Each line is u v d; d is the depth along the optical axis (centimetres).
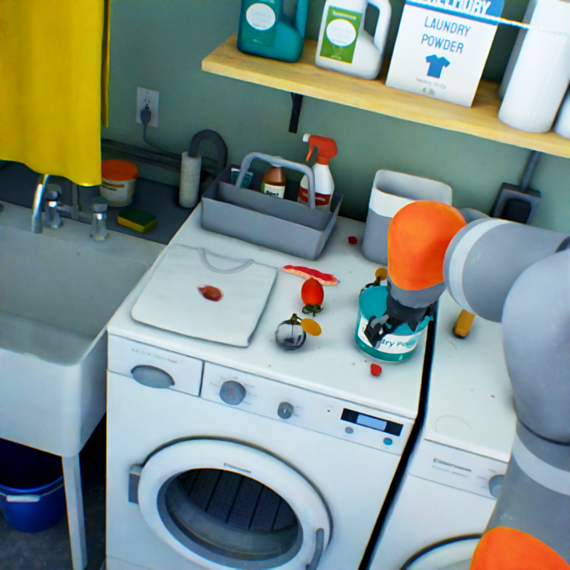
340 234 196.0
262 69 165.3
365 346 153.9
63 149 156.7
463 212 111.4
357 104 161.2
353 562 175.7
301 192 188.4
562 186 197.4
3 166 220.2
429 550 161.3
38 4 137.6
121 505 185.6
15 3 140.4
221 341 149.8
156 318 151.7
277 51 170.4
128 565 201.5
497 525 87.7
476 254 89.3
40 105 150.4
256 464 157.8
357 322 155.2
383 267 185.6
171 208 215.4
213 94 206.7
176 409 159.7
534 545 83.6
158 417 162.7
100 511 226.0
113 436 170.4
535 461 81.8
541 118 157.6
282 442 157.5
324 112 201.8
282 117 205.6
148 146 221.6
